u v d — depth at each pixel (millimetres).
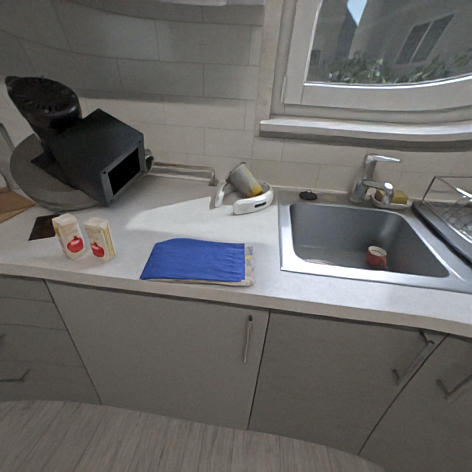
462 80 940
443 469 916
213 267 646
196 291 616
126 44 900
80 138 698
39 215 839
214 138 1030
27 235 749
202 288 608
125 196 970
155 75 938
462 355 651
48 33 928
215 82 925
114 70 947
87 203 856
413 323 579
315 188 1084
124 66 936
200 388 914
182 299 678
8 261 657
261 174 1082
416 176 1005
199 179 1128
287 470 1067
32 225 791
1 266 659
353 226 999
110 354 877
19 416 1212
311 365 762
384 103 981
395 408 818
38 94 678
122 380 966
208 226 825
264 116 971
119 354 869
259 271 660
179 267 642
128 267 655
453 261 720
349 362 732
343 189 1072
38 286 732
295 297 594
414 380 733
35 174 817
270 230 819
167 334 769
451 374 693
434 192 1030
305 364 763
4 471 1107
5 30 953
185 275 619
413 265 829
